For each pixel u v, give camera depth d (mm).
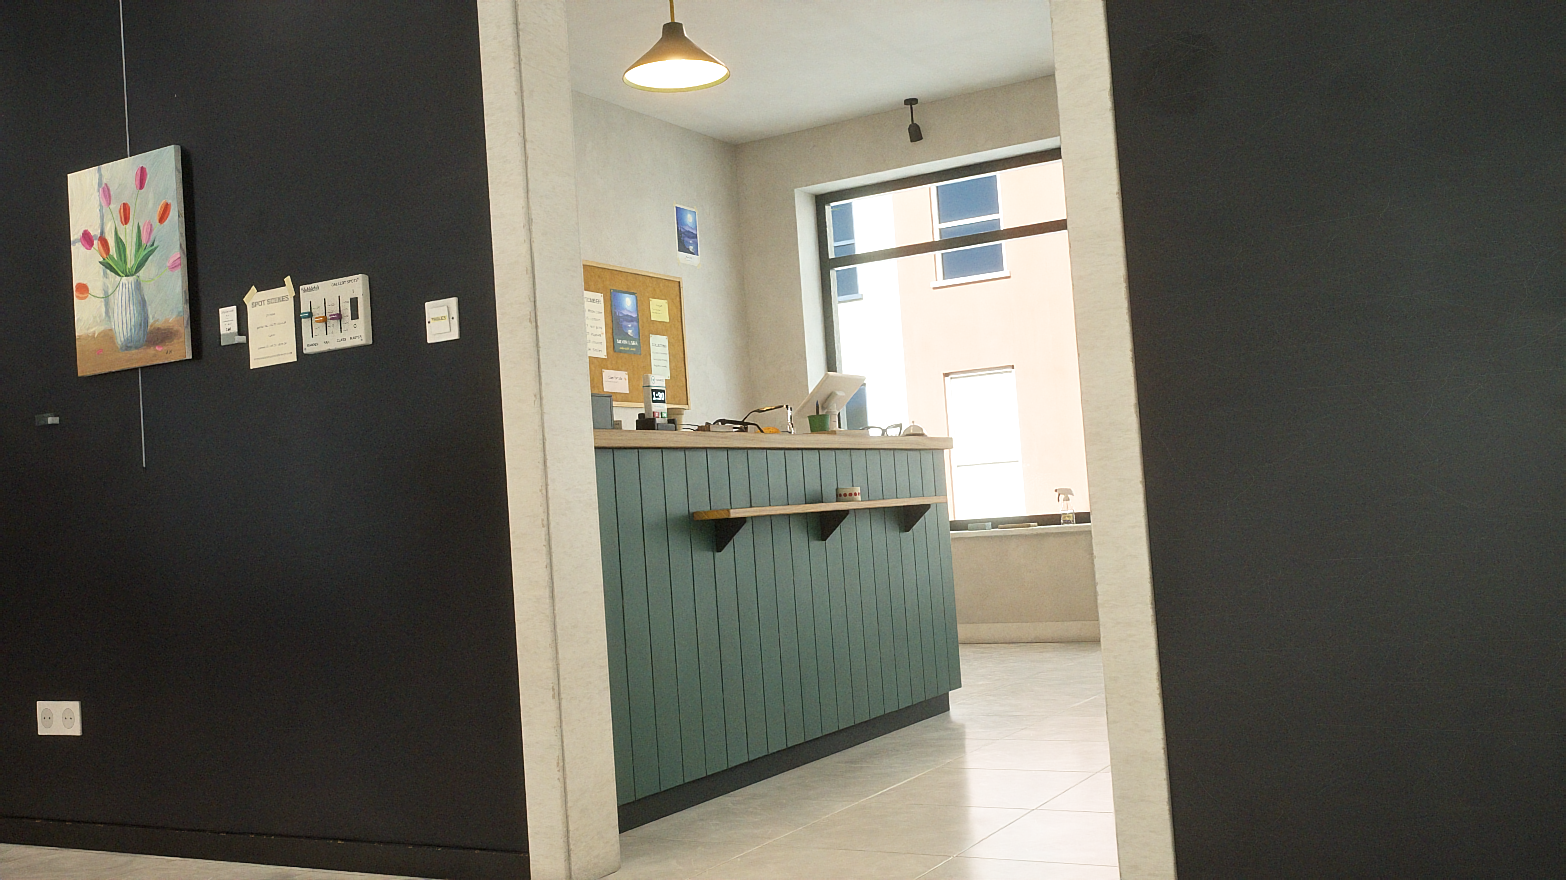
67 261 3671
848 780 3798
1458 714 2073
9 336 3790
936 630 4801
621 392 6797
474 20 3001
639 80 4304
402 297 3098
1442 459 2085
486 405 2980
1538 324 2025
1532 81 2031
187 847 3411
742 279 7846
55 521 3689
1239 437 2226
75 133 3657
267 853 3276
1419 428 2100
